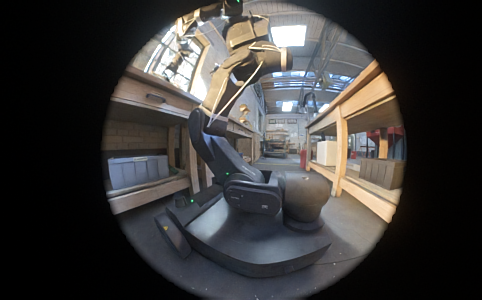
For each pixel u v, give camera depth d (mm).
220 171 333
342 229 260
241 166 339
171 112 420
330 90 4679
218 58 1336
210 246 157
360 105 308
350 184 425
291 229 222
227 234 210
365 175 372
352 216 311
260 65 260
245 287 105
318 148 1203
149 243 138
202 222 242
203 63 1036
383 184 205
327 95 5300
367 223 203
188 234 189
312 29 1065
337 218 350
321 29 935
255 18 195
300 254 132
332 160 927
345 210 388
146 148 551
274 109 8808
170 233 150
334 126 753
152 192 317
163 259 113
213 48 1104
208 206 331
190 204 278
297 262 129
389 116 195
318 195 216
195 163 652
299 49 2182
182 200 259
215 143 333
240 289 97
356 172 566
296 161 2841
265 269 124
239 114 2657
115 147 250
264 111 7035
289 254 139
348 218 312
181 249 142
